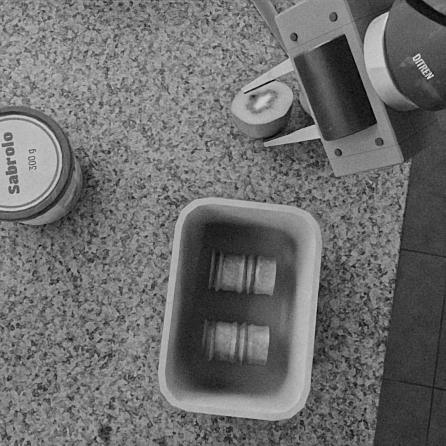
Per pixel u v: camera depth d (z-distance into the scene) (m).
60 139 0.463
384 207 0.537
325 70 0.392
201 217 0.501
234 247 0.529
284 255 0.528
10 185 0.459
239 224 0.523
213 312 0.521
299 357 0.467
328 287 0.527
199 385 0.506
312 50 0.391
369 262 0.530
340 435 0.509
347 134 0.402
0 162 0.462
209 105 0.548
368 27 0.389
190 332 0.518
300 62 0.402
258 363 0.491
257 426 0.509
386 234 0.534
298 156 0.542
